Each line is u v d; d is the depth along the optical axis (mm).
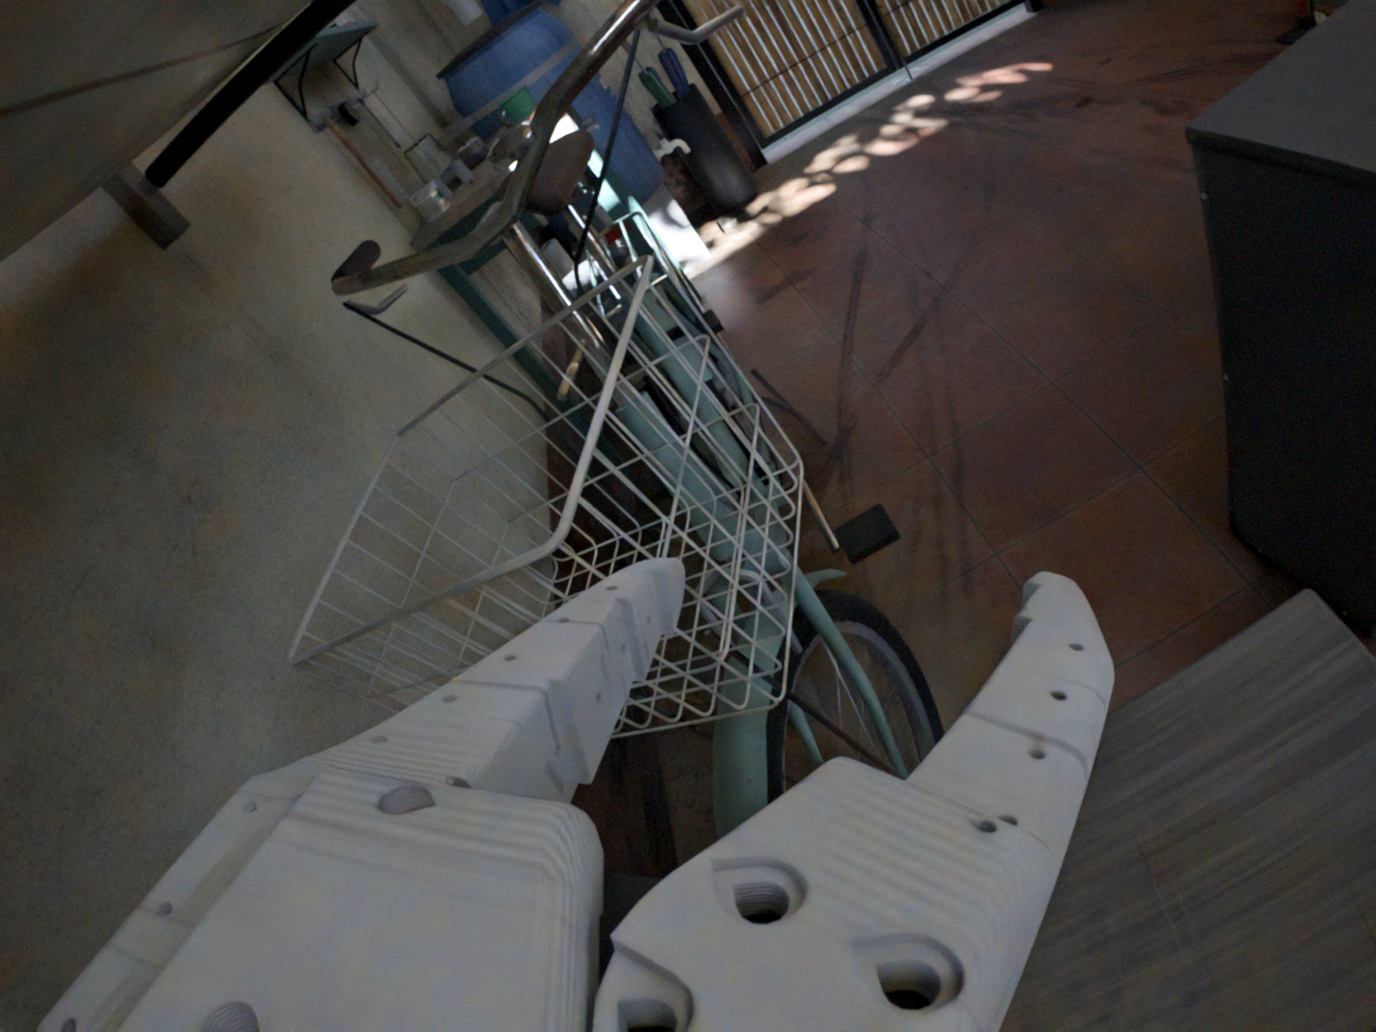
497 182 1481
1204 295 1277
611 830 1073
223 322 856
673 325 1306
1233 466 863
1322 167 463
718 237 2710
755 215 2662
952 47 2783
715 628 768
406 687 546
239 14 422
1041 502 1238
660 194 2457
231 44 486
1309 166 475
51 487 528
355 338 1157
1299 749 202
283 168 1206
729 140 2706
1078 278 1518
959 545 1288
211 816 525
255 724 617
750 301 2258
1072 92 2032
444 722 80
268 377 893
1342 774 188
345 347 1113
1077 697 70
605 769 1160
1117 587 1059
